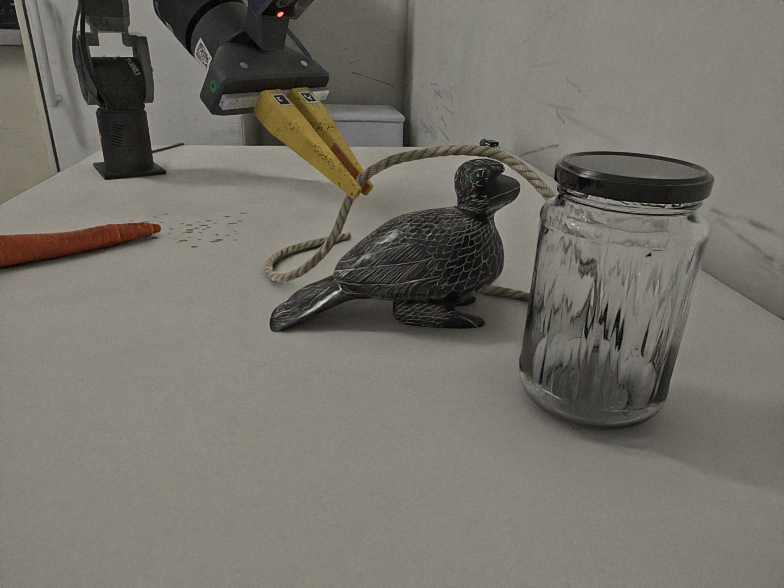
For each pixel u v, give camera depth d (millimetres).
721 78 536
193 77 1777
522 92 1057
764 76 484
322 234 596
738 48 513
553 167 925
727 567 231
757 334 419
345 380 347
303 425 306
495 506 257
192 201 695
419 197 744
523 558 232
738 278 520
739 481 277
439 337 400
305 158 423
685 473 281
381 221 644
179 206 674
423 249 384
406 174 865
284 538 238
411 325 415
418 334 403
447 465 281
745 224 510
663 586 222
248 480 267
